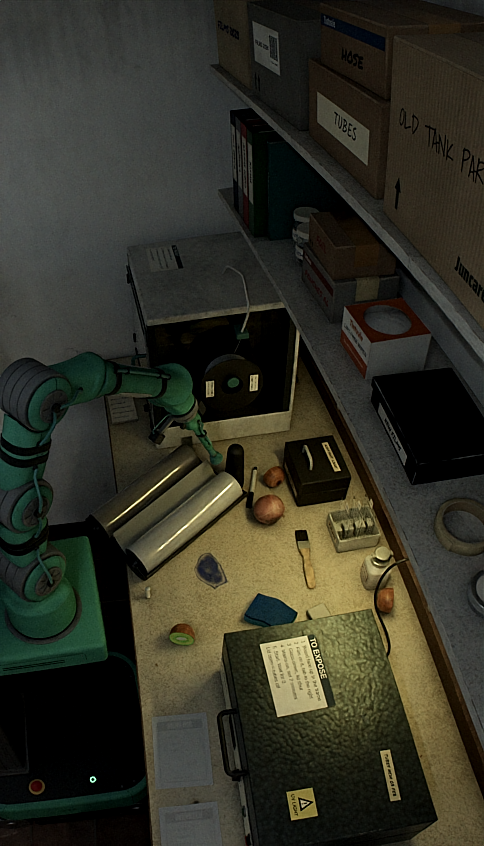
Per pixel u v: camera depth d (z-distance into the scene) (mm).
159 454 1762
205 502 1473
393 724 944
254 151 1320
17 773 1770
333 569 1372
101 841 1785
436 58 547
